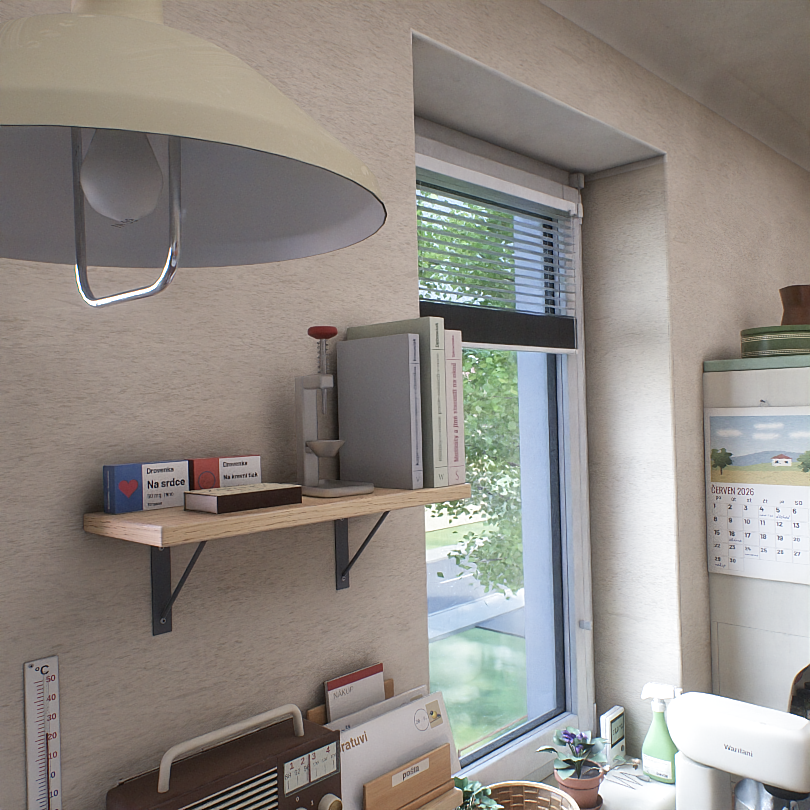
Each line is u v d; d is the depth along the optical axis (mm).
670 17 1728
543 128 1695
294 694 1046
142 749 889
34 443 811
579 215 1936
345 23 1143
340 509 890
